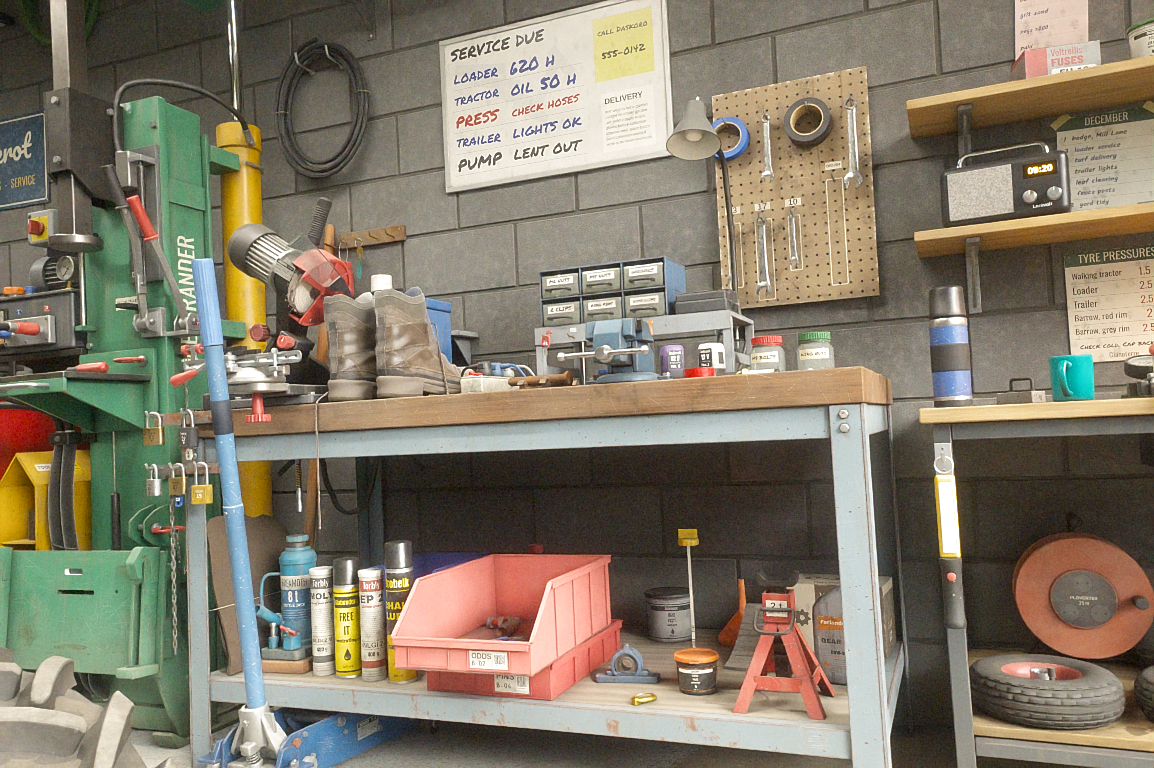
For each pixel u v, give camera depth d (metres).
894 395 2.291
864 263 2.302
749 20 2.456
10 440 2.849
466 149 2.779
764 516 2.410
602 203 2.611
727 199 2.248
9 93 3.589
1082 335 2.129
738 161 2.434
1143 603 1.855
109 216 2.606
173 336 2.527
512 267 2.719
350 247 2.932
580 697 1.866
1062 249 2.154
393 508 2.863
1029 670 1.788
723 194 2.447
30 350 2.684
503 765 2.110
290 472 3.025
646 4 2.562
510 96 2.724
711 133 1.983
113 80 3.375
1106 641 1.916
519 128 2.710
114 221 2.598
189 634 2.187
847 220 2.344
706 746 2.169
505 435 1.877
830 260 2.334
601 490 2.592
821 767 2.011
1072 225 1.958
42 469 2.638
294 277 2.058
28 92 3.549
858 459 1.597
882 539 2.264
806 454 2.371
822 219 2.345
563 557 2.223
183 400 2.575
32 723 0.876
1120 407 1.538
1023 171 2.021
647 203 2.563
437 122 2.832
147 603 2.293
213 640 2.624
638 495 2.548
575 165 2.636
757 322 2.429
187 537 2.197
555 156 2.662
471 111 2.775
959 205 2.081
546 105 2.677
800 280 2.363
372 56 2.939
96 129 2.507
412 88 2.870
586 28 2.632
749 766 2.034
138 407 2.500
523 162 2.702
